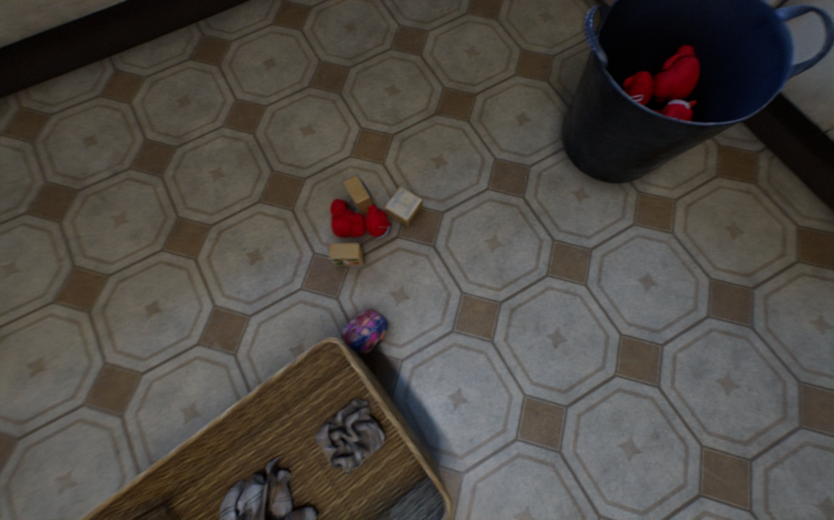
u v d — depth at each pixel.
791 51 0.706
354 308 0.908
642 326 0.883
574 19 1.152
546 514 0.777
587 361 0.863
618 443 0.813
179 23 1.153
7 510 0.799
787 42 0.717
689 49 0.847
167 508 0.793
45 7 0.935
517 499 0.785
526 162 1.013
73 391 0.864
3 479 0.816
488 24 1.153
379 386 0.789
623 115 0.734
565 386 0.848
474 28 1.150
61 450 0.829
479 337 0.883
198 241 0.964
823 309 0.888
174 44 1.150
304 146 1.040
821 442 0.808
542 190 0.989
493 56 1.118
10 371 0.880
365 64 1.118
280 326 0.898
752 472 0.794
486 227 0.962
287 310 0.909
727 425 0.820
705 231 0.948
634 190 0.984
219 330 0.898
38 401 0.859
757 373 0.849
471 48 1.128
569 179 0.997
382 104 1.075
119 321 0.908
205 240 0.965
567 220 0.963
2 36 0.942
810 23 0.784
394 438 0.819
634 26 0.862
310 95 1.089
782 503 0.778
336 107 1.075
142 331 0.900
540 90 1.080
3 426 0.846
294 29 1.161
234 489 0.766
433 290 0.917
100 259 0.955
